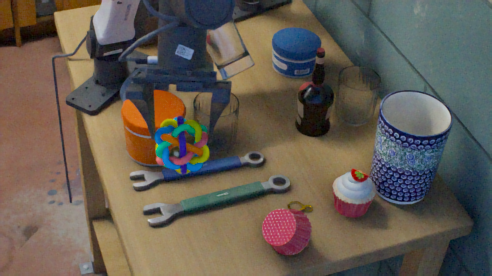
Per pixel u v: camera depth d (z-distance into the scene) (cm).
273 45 145.5
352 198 116.6
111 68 137.4
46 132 253.9
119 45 131.3
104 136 131.0
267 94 142.7
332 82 146.8
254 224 117.1
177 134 94.8
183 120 96.2
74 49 151.1
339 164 128.7
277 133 134.1
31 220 222.4
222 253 112.2
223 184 123.6
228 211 119.0
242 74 147.1
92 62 147.9
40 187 233.5
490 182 117.0
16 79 276.2
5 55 287.9
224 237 114.7
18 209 225.5
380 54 145.0
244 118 136.8
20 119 258.4
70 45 152.1
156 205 117.7
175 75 86.7
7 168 239.1
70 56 149.1
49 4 277.9
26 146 247.8
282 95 142.7
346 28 156.9
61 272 208.0
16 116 259.6
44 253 212.9
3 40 295.0
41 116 260.3
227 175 125.2
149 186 121.9
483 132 116.7
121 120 134.6
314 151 131.0
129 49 88.2
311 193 123.0
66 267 209.5
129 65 145.8
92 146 129.3
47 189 233.0
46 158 243.9
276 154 129.9
